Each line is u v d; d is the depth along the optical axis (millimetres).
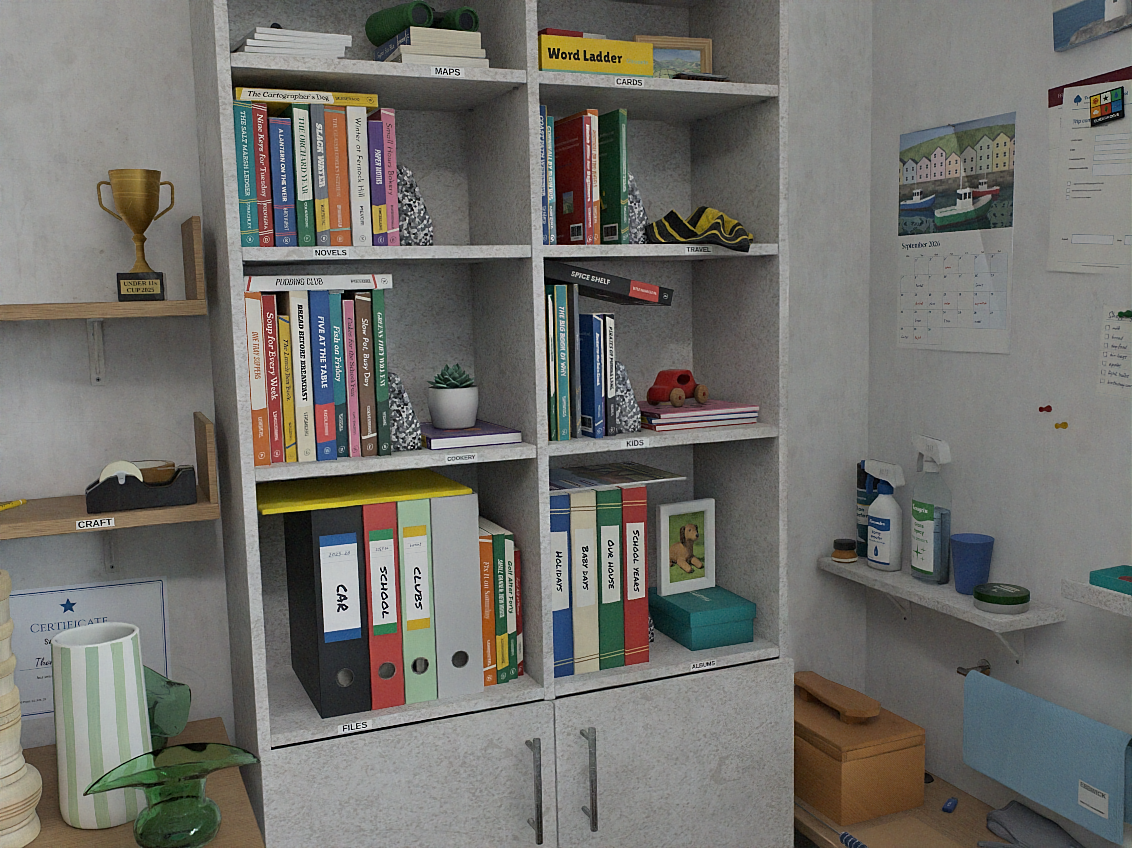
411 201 1653
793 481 2292
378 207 1605
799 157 2215
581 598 1802
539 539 1731
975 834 1969
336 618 1641
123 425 1768
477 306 1922
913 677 2277
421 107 1844
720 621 1926
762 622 1975
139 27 1717
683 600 1979
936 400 2157
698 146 2060
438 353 1935
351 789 1629
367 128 1595
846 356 2312
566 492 1789
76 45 1685
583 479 1879
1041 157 1883
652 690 1816
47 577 1747
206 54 1563
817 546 2334
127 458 1776
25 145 1672
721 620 1926
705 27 2009
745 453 1987
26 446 1716
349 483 1785
